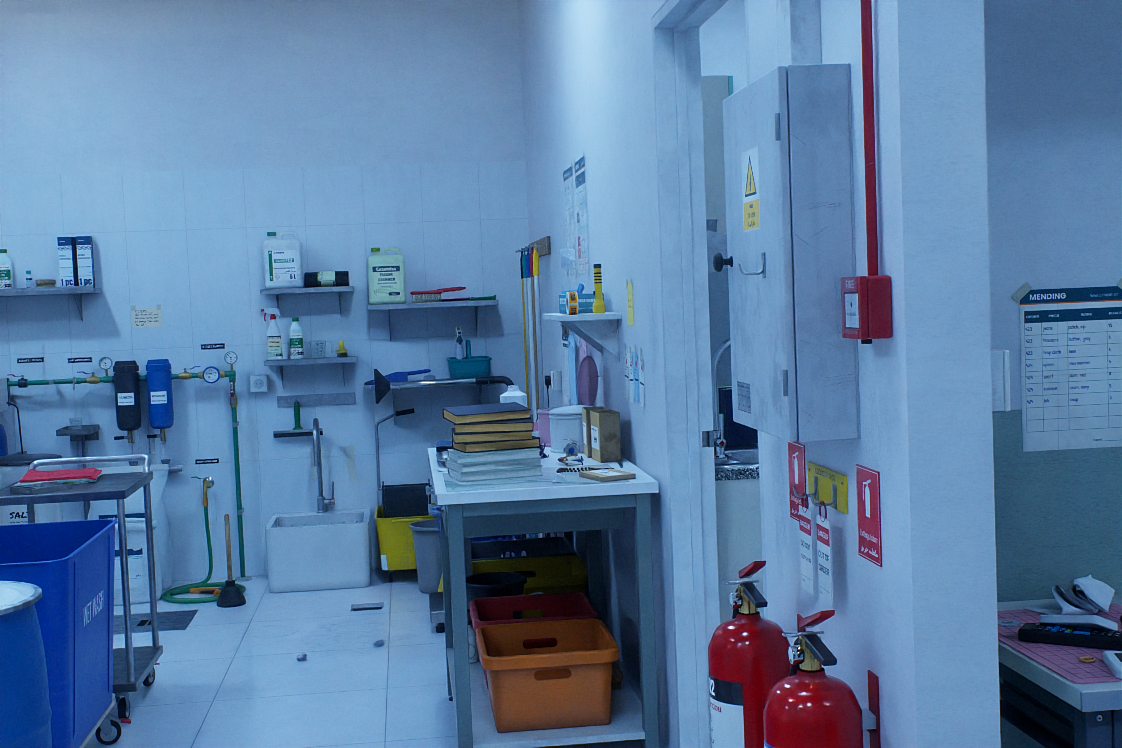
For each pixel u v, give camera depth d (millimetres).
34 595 3231
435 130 7270
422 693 4979
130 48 7073
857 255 2086
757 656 2399
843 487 2191
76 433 6892
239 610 6465
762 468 2707
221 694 5076
